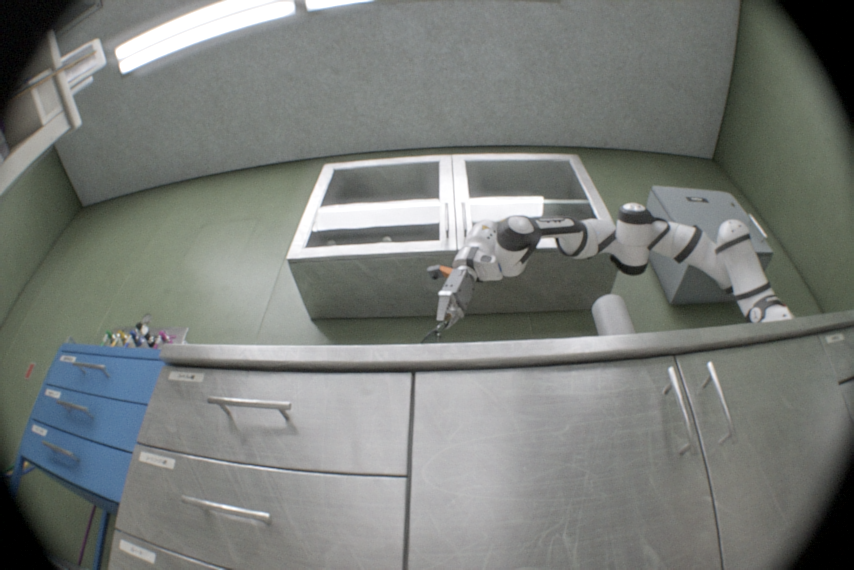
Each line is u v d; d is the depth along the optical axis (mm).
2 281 1694
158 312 1627
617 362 628
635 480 488
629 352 622
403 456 556
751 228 1297
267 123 2251
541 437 557
